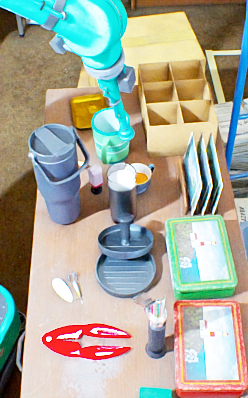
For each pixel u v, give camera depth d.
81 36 0.801
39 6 0.757
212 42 2.965
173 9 3.191
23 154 2.462
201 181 1.218
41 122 2.594
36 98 2.709
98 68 0.870
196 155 1.192
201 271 1.070
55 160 1.040
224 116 1.916
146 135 1.338
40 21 0.785
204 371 0.939
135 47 1.675
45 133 1.075
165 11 3.179
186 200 1.240
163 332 0.948
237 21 3.091
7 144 2.507
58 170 1.062
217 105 1.954
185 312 1.014
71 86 2.759
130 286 1.110
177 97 1.329
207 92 1.352
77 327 1.048
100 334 1.036
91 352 1.012
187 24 1.747
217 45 2.945
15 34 3.081
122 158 1.326
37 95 2.724
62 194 1.117
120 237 1.144
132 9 3.190
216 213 1.211
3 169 2.407
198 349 0.966
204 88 1.385
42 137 1.069
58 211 1.170
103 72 0.877
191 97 1.414
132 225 1.197
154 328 0.935
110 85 0.927
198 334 0.985
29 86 2.772
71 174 1.090
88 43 0.811
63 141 1.069
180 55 1.641
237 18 3.111
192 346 0.970
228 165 1.811
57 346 1.023
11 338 1.676
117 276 1.124
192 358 0.956
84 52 0.825
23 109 2.660
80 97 1.481
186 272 1.070
